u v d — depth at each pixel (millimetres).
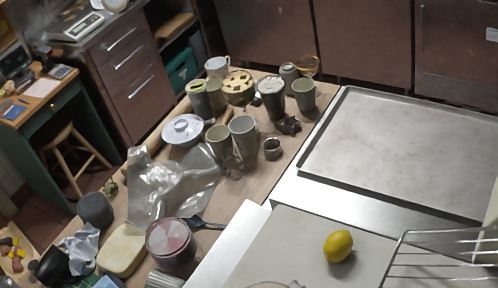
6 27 2379
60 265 1094
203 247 1120
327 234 907
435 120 1259
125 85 2579
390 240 859
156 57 2754
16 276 2228
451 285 750
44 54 2279
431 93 2489
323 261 862
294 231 931
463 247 941
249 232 1002
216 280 927
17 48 2386
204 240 1136
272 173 1256
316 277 839
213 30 3182
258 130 1404
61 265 1095
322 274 841
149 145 1400
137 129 2750
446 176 1101
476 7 1950
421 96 2700
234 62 3460
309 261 869
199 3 2981
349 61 2666
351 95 1428
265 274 870
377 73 2608
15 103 2244
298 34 2741
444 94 2439
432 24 2173
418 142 1212
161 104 2882
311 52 2784
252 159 1315
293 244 908
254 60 3115
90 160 2704
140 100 2713
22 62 2409
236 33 3026
